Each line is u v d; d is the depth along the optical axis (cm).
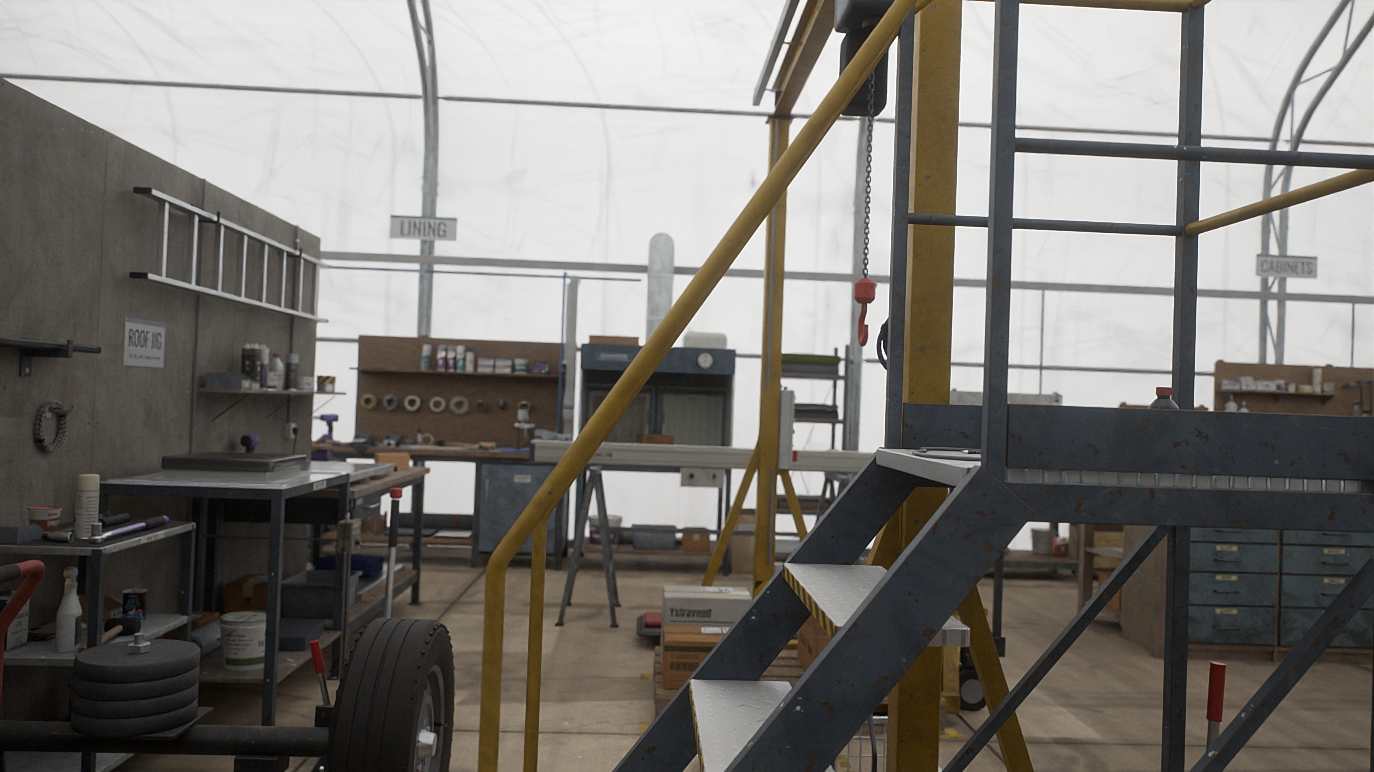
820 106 155.6
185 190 462.0
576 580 748.0
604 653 536.2
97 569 313.6
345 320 890.7
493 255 898.2
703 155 908.3
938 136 237.8
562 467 152.2
